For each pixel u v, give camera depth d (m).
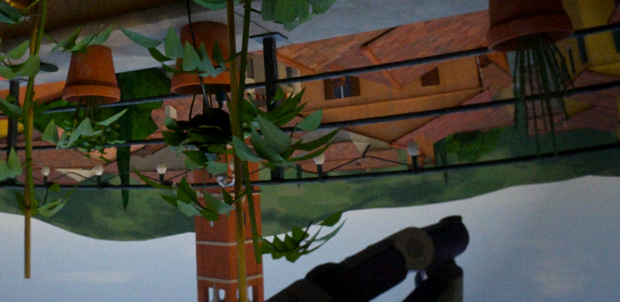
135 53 1.424
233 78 0.818
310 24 1.217
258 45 1.381
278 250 0.726
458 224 0.195
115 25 1.226
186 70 0.756
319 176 1.129
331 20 1.193
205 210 0.747
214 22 1.171
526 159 0.930
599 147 0.864
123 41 1.307
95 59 1.311
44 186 1.513
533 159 0.923
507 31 0.833
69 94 1.279
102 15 1.301
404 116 1.089
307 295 0.170
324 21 1.199
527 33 0.807
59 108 1.584
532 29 0.803
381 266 0.181
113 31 1.228
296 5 0.746
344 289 0.174
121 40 1.298
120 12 1.274
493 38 0.864
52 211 0.981
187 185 0.809
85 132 0.942
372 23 1.227
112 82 1.314
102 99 1.335
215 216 0.733
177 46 0.738
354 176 1.096
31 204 0.938
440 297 0.179
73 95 1.273
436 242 0.190
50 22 1.388
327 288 0.174
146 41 0.762
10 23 1.125
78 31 1.023
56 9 1.388
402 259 0.183
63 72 1.632
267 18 0.785
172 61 1.523
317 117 0.634
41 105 1.082
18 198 0.986
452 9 1.147
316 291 0.172
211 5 0.923
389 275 0.180
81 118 1.325
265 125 0.639
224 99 1.196
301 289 0.174
